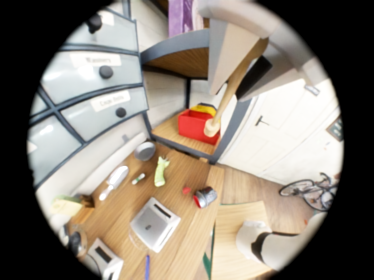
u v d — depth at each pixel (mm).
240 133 732
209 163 309
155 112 395
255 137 672
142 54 108
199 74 385
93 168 149
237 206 257
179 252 72
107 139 191
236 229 173
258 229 112
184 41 71
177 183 220
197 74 390
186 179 232
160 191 195
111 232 71
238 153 954
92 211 87
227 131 176
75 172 88
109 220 92
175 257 61
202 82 584
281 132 437
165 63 200
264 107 435
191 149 303
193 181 227
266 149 654
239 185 918
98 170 159
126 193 169
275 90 290
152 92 310
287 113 314
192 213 151
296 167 439
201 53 123
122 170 221
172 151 327
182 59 171
